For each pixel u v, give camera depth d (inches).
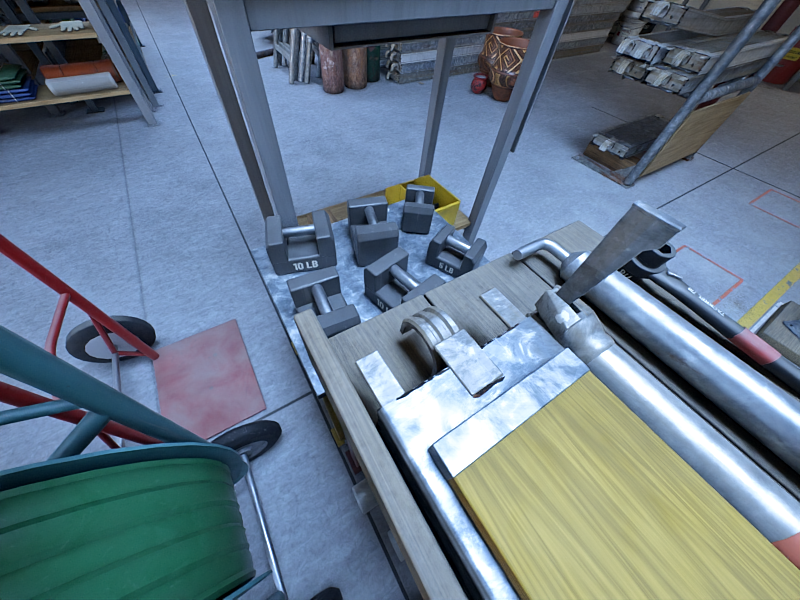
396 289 21.53
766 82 122.53
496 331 13.78
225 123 77.15
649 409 9.76
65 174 60.24
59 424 32.36
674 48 51.38
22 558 8.65
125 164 63.46
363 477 30.73
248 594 25.16
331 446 32.34
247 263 47.95
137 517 11.14
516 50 82.44
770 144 85.60
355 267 24.78
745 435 11.45
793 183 72.44
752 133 89.79
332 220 38.84
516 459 7.31
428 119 43.91
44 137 68.57
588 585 5.98
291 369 37.45
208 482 14.85
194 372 36.31
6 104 60.78
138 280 44.80
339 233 27.26
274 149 21.40
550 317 11.77
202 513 13.47
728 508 6.90
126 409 11.95
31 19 62.80
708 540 6.52
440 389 9.17
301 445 32.26
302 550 27.04
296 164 66.76
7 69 60.49
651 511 6.80
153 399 34.43
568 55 131.56
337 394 8.92
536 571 6.07
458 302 14.71
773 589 6.08
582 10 118.39
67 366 9.49
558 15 25.79
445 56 37.17
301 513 28.67
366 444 8.13
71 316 40.52
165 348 38.00
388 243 23.28
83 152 65.52
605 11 124.85
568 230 18.58
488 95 98.35
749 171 75.08
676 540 6.49
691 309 14.19
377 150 72.40
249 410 33.96
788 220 62.74
